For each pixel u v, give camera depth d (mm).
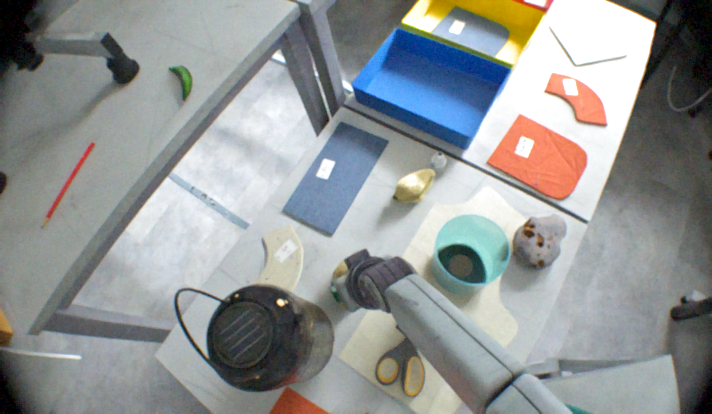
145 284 1528
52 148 552
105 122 551
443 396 562
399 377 583
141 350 1415
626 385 593
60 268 456
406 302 290
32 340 1501
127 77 568
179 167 1747
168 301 1482
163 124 526
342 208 711
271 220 729
